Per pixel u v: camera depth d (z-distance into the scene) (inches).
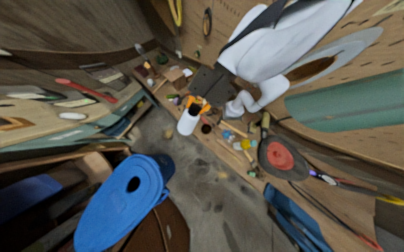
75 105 30.68
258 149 24.39
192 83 8.65
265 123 18.31
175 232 36.85
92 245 22.31
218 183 50.20
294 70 13.49
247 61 4.96
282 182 22.62
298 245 18.18
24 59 28.51
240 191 48.17
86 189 31.78
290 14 5.85
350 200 22.87
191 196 47.07
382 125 7.64
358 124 7.61
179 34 23.24
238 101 21.22
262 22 4.59
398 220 29.50
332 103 7.46
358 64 12.16
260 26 4.62
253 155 24.99
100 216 23.27
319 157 24.50
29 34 27.26
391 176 21.29
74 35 28.43
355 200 22.97
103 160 36.25
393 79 7.03
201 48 21.71
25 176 39.61
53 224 31.89
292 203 19.25
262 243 43.27
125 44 32.26
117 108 32.52
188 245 39.01
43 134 28.87
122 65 34.27
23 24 26.73
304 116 8.04
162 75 34.51
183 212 44.26
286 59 5.39
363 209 22.65
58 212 29.72
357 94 7.20
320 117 7.73
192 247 41.62
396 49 11.48
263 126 18.54
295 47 4.95
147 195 23.83
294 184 22.12
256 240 43.26
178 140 58.52
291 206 19.06
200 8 16.70
